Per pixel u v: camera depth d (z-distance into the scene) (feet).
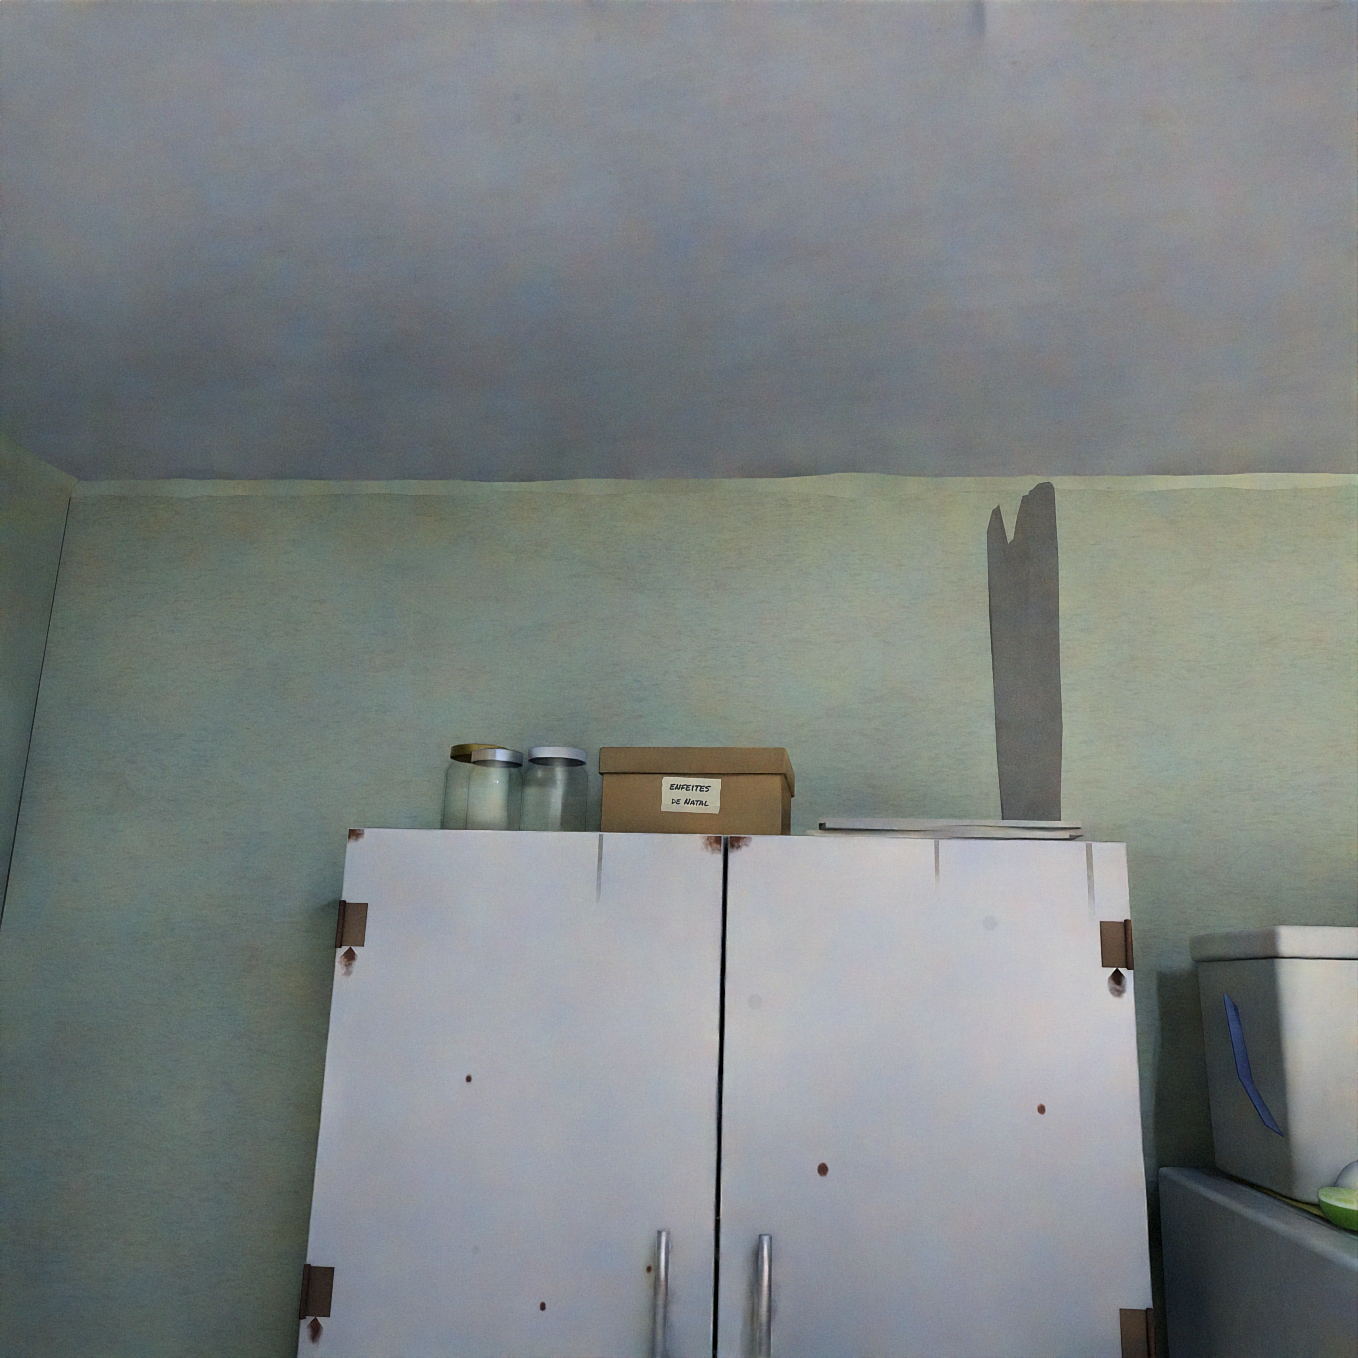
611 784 4.506
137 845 5.377
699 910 4.095
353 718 5.433
